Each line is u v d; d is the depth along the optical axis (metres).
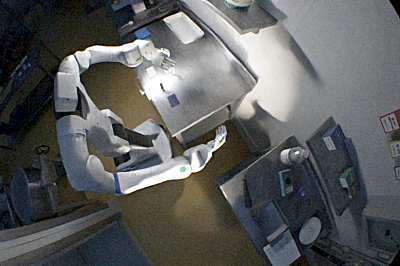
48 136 1.886
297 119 0.828
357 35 0.254
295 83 0.700
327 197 0.789
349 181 0.443
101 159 1.801
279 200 0.831
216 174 1.747
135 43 0.627
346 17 0.252
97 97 1.992
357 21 0.222
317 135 0.541
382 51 0.190
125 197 1.699
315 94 0.605
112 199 1.672
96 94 2.004
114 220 1.492
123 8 1.266
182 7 1.149
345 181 0.454
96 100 1.982
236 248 1.541
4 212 0.788
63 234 0.713
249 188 0.856
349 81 0.388
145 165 1.408
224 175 1.492
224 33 1.016
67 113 0.374
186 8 1.136
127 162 1.290
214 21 1.017
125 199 1.694
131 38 1.164
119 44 2.201
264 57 0.811
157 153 1.508
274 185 0.853
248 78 0.988
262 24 0.537
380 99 0.274
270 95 0.971
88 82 2.059
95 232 1.162
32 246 0.404
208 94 1.026
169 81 1.053
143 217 1.647
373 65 0.251
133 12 1.217
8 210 0.804
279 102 0.918
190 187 1.721
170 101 1.004
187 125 0.983
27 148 1.848
